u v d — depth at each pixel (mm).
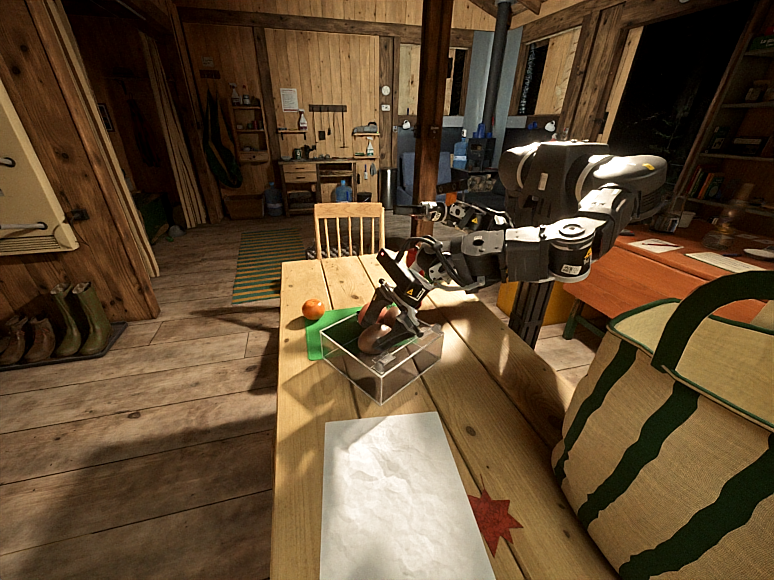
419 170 2231
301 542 421
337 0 4020
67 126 1691
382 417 599
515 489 483
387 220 4608
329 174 4685
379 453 534
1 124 1569
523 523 443
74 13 3485
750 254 1414
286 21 3966
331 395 647
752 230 2367
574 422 421
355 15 4136
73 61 1890
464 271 543
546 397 646
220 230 4146
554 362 1900
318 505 462
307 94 4403
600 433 379
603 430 376
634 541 349
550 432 573
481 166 4898
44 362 1837
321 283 1094
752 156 2159
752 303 1138
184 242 3731
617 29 3154
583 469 419
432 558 406
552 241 480
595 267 1735
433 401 641
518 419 597
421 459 525
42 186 1723
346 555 408
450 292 1041
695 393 298
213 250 3508
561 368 1854
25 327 1958
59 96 1630
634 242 1604
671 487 310
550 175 684
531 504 465
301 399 637
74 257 1983
